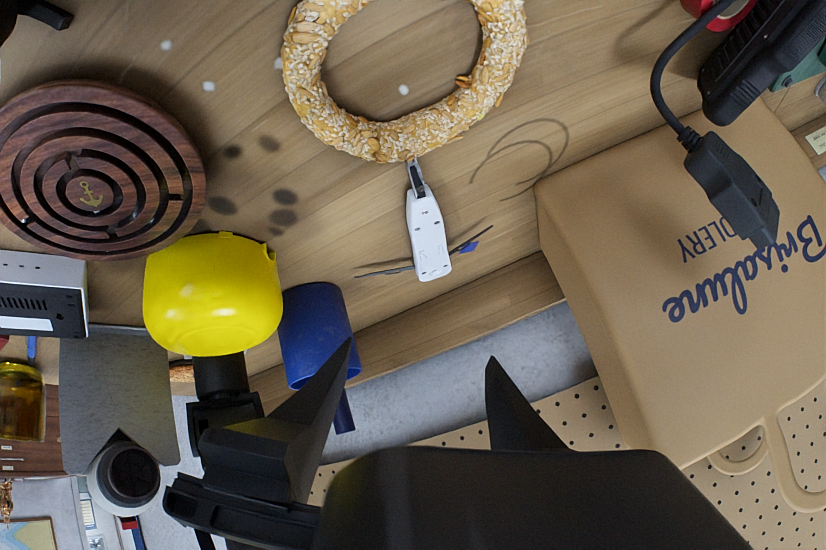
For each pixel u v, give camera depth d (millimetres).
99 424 229
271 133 164
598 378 372
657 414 199
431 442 428
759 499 247
